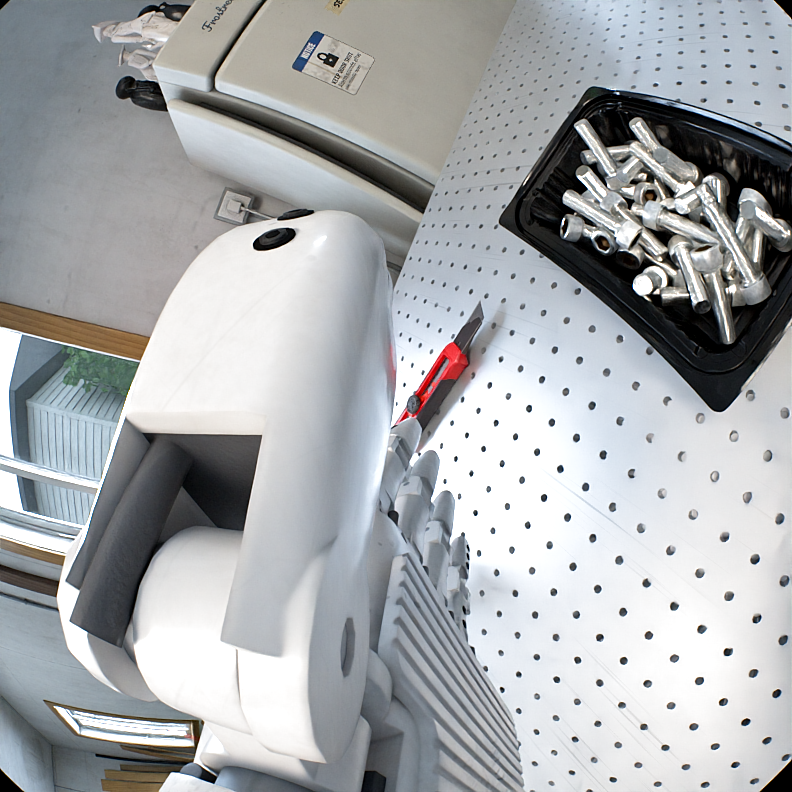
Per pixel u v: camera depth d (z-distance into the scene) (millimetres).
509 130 343
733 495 130
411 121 475
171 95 389
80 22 400
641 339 200
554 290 270
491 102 381
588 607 187
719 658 100
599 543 196
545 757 155
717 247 123
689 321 169
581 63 249
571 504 222
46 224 704
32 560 1002
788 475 103
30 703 1126
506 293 316
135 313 977
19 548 939
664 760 88
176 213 921
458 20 410
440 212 437
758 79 91
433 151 512
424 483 143
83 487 1157
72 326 864
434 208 451
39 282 761
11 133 479
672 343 147
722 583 119
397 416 428
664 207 155
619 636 161
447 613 60
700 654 112
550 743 160
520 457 270
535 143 305
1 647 937
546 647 201
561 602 205
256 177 742
